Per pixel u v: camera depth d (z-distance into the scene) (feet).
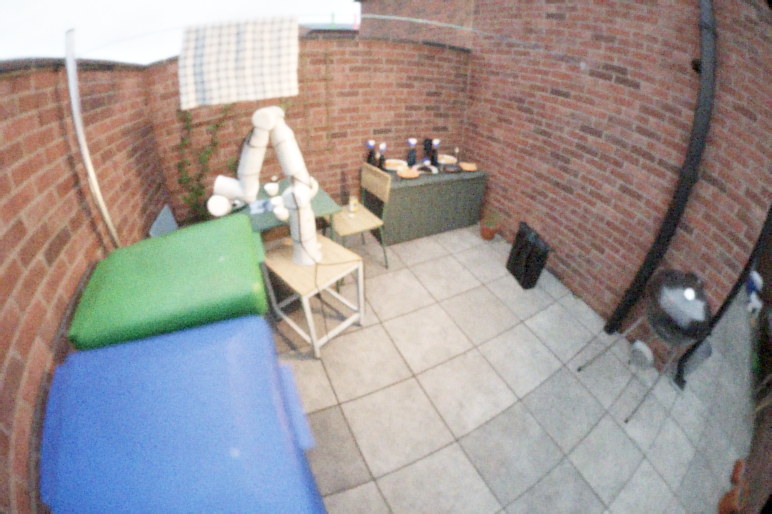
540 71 5.774
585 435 3.539
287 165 4.060
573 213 6.312
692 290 2.478
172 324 1.916
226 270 2.263
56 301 1.640
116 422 1.004
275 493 0.940
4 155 0.798
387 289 7.014
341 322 6.118
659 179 3.821
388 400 4.598
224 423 1.194
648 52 2.879
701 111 2.178
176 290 2.032
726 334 4.213
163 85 4.930
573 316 6.057
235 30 2.295
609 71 4.015
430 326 6.031
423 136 8.981
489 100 7.865
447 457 3.666
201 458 1.000
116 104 3.292
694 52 1.817
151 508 0.675
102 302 1.795
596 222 5.698
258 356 1.622
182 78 2.332
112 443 0.883
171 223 5.303
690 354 3.426
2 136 0.706
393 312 6.386
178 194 6.658
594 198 5.602
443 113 8.766
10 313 0.878
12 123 0.813
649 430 3.110
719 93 1.709
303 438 1.282
